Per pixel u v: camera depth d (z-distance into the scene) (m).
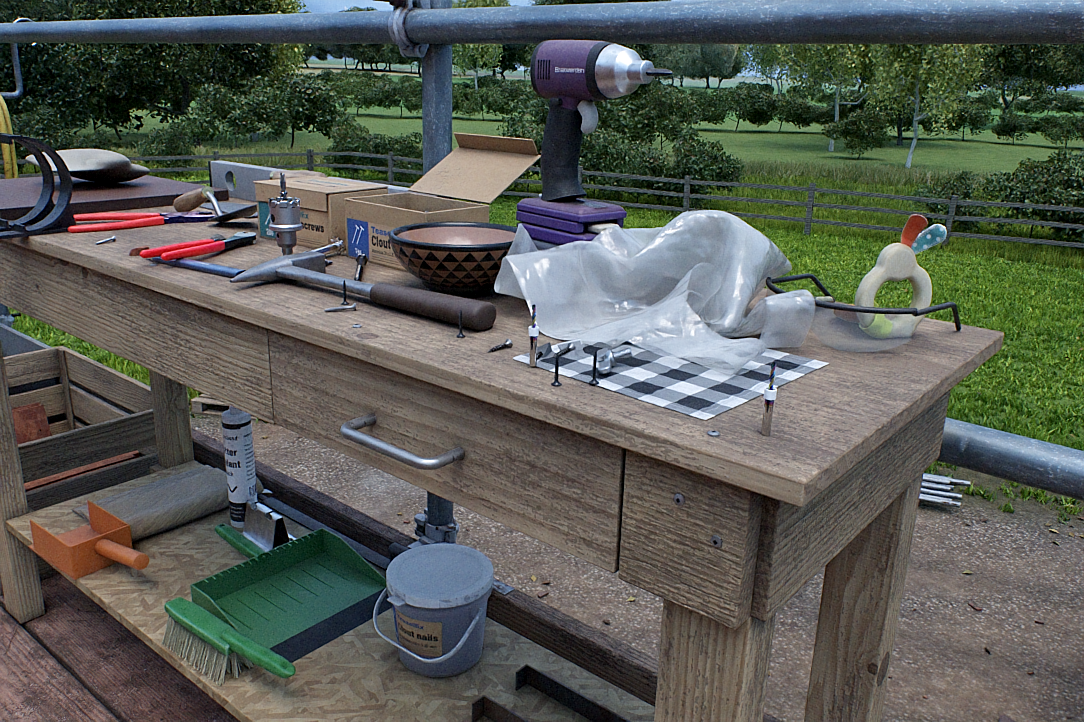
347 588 1.429
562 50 0.933
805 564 0.633
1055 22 0.798
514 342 0.764
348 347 0.767
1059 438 9.320
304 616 1.352
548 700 1.193
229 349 0.927
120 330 1.083
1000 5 0.823
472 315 0.780
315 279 0.912
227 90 42.658
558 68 0.937
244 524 1.595
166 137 29.564
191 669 1.233
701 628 0.633
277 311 0.839
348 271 1.015
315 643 1.293
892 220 23.227
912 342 0.800
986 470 0.925
